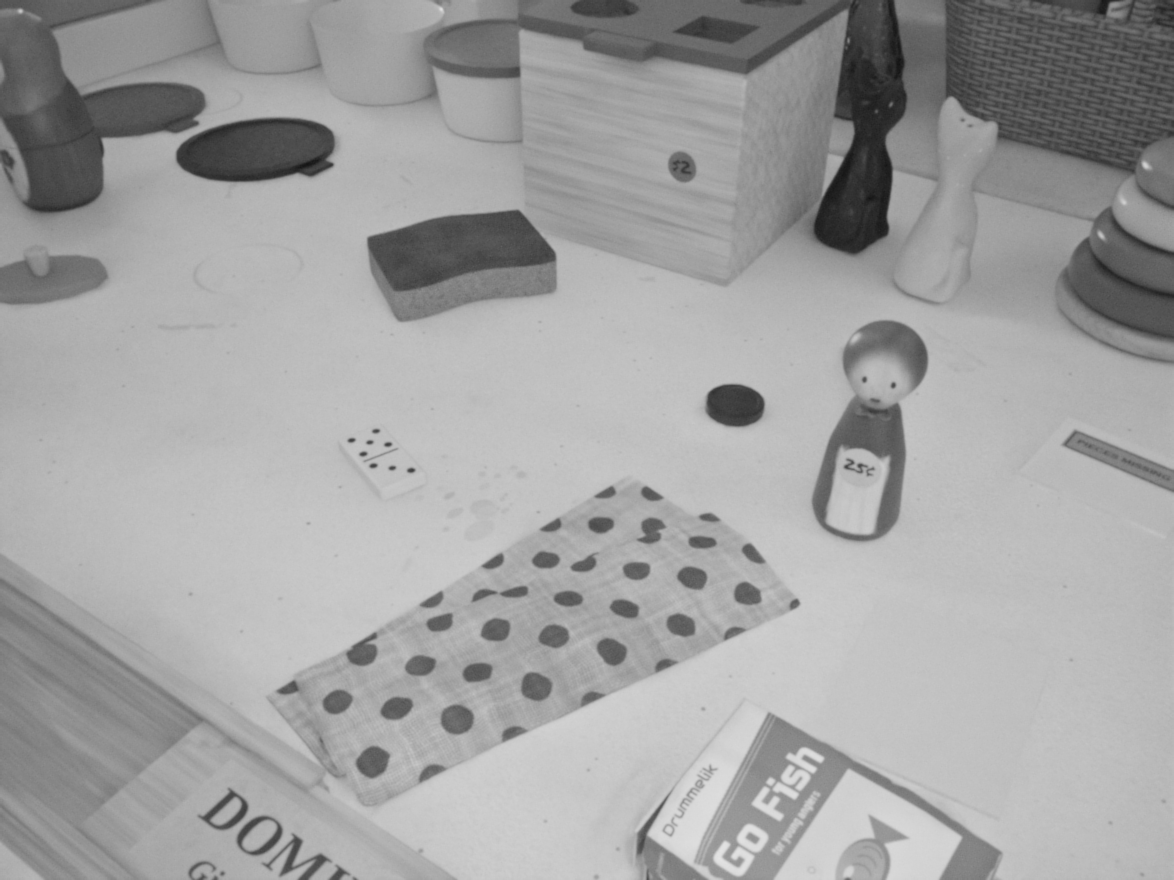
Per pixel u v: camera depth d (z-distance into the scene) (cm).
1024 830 37.7
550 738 40.6
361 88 89.5
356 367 60.0
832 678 42.9
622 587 46.1
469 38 85.4
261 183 78.6
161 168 80.6
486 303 65.5
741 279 68.0
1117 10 80.3
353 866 32.5
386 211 75.2
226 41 95.7
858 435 46.5
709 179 63.8
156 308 64.8
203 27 101.1
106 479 52.3
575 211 70.4
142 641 44.2
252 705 41.7
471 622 44.4
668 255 68.2
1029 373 60.0
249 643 44.2
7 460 53.4
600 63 63.7
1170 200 58.2
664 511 50.5
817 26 65.6
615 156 66.5
